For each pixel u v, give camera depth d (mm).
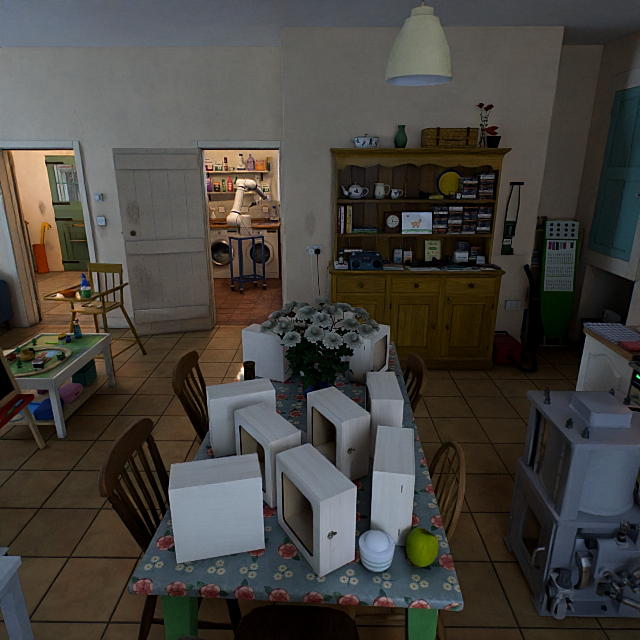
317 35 4035
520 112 4202
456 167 4301
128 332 5441
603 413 1857
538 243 5227
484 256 4370
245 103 4823
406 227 4290
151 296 5209
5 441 3297
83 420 3568
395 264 4415
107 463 1621
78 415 3643
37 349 3669
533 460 2257
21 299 5491
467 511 2633
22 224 5494
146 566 1331
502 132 4255
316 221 4524
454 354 4399
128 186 4817
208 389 1826
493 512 2626
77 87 4797
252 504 1336
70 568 2260
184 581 1283
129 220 4916
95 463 3054
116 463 1684
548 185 5034
